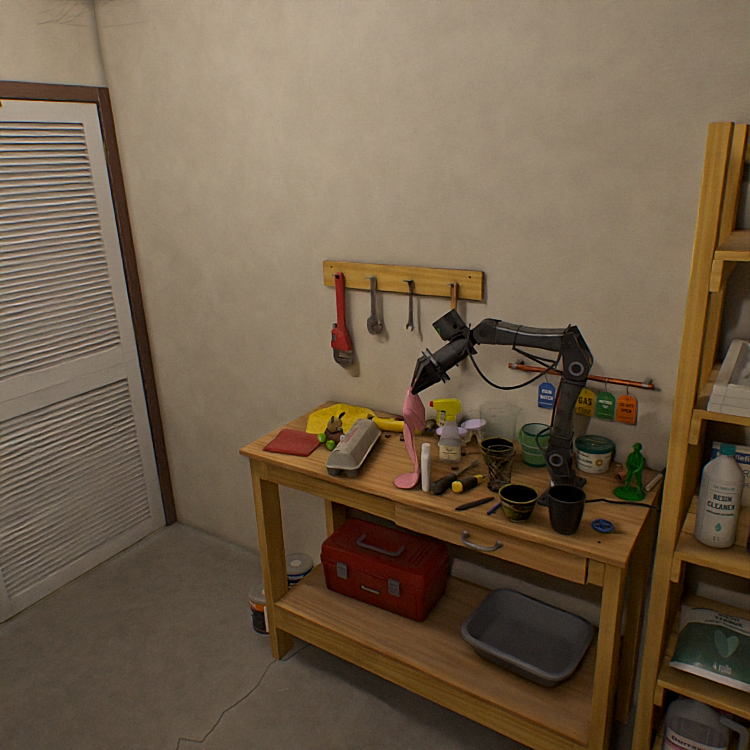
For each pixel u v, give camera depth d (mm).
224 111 2365
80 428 2811
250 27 2193
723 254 1260
